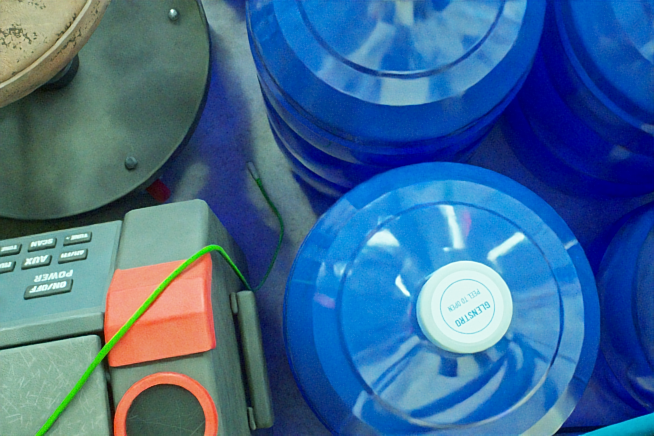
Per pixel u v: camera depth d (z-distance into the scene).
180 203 0.751
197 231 0.709
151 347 0.610
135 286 0.638
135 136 1.060
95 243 0.724
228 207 1.144
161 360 0.612
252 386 0.793
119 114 1.064
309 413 1.108
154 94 1.067
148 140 1.059
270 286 1.130
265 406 0.790
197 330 0.611
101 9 0.732
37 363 0.610
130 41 1.077
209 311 0.625
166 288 0.632
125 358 0.609
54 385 0.608
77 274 0.687
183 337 0.611
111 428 0.611
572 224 1.143
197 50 1.074
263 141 1.157
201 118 1.161
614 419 1.109
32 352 0.611
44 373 0.609
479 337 0.635
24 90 0.722
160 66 1.072
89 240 0.726
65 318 0.629
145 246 0.698
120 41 1.077
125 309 0.622
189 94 1.067
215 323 0.667
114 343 0.606
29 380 0.608
